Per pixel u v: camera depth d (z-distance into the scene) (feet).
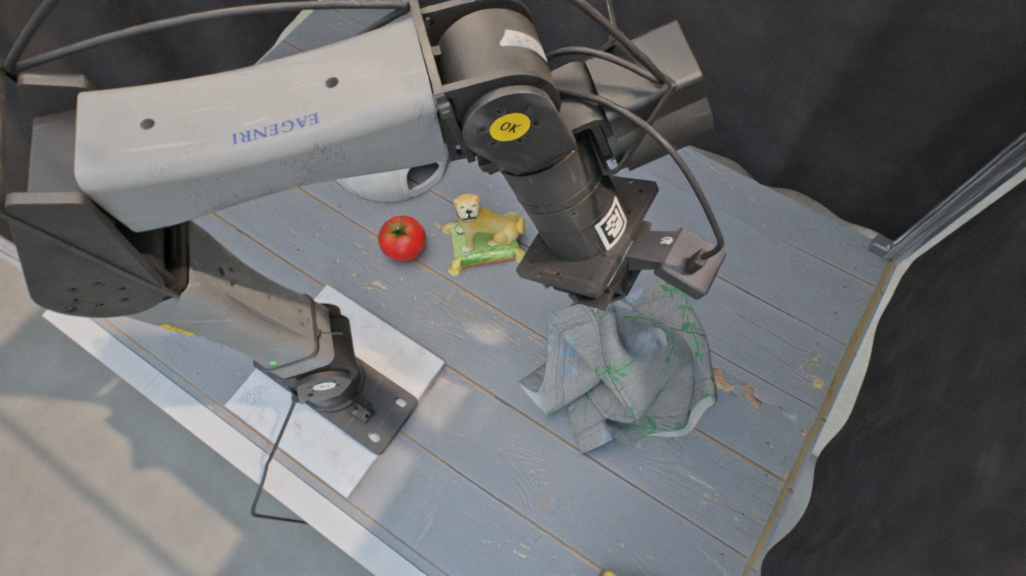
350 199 2.699
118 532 4.867
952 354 1.785
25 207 0.897
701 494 2.185
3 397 5.320
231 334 1.487
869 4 1.840
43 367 5.424
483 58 0.962
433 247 2.597
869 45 1.941
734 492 2.186
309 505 2.200
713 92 2.461
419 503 2.187
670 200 2.672
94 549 4.820
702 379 2.297
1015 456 1.240
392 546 2.132
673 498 2.181
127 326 2.475
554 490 2.198
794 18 2.040
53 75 0.996
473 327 2.451
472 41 0.981
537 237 1.544
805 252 2.561
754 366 2.369
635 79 1.131
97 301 1.173
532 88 0.964
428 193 2.705
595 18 0.918
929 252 2.396
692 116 1.165
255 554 4.787
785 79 2.252
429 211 2.668
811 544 1.844
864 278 2.510
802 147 2.424
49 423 5.224
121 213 0.998
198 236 1.344
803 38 2.084
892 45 1.923
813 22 2.019
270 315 1.563
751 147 2.612
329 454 2.229
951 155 2.109
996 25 1.717
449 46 1.008
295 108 0.978
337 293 2.484
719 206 2.656
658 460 2.234
